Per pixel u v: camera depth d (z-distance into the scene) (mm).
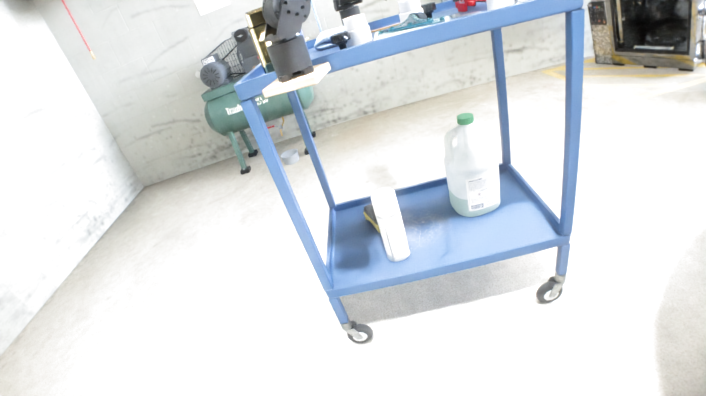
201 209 2193
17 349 1477
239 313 1291
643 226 1042
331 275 972
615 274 937
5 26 1907
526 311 942
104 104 2584
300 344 1091
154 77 2505
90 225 2274
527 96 2198
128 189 2778
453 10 846
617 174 1294
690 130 1375
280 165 719
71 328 1502
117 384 1136
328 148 2403
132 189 2829
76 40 2317
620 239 1033
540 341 853
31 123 1975
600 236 1071
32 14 2130
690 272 855
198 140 2795
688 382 652
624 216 1105
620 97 1821
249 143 2683
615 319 828
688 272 857
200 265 1648
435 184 1195
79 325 1505
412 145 2065
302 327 1150
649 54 1974
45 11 2196
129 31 2318
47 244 1899
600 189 1256
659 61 1948
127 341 1320
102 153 2564
